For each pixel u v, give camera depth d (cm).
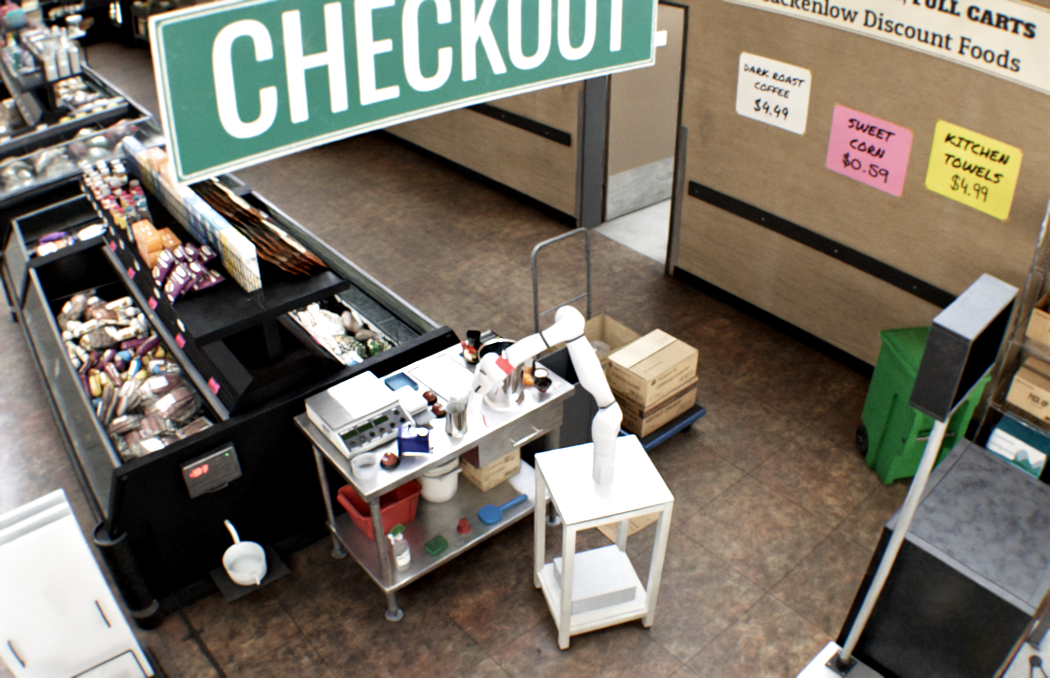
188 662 327.9
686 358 440.3
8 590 249.1
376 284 443.4
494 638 350.7
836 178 489.2
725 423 482.1
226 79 127.5
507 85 168.8
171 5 1357.8
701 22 525.4
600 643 348.3
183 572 346.9
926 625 213.6
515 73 168.8
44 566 257.5
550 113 679.4
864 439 452.1
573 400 417.1
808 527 406.6
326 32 136.3
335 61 140.1
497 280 628.6
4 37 1042.6
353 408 337.4
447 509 391.1
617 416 305.4
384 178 806.0
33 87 714.7
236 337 368.6
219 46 124.0
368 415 336.7
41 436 457.1
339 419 331.0
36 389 499.2
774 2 473.6
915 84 421.7
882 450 433.6
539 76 173.5
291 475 369.7
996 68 376.7
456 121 789.5
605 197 704.9
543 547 360.1
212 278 349.0
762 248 556.9
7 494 409.7
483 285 621.9
